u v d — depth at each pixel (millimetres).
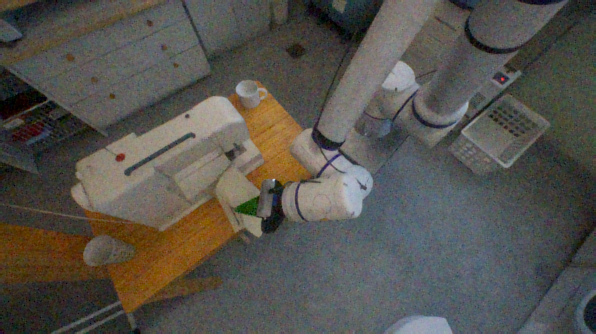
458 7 1151
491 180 1620
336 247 1437
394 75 845
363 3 1804
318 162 622
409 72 851
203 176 753
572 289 1225
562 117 1498
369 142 1056
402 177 1628
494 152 1706
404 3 402
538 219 1511
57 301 1315
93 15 1258
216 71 2029
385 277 1369
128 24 1348
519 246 1442
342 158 629
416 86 834
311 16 2334
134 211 585
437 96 654
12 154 1530
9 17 1164
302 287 1347
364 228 1484
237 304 1311
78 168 531
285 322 1277
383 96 854
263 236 1463
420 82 1568
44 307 1303
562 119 1504
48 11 1254
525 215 1521
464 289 1345
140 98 1715
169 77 1737
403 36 432
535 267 1394
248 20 1969
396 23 420
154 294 688
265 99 977
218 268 1387
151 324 1271
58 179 1615
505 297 1329
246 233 1470
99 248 668
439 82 619
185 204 718
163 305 1308
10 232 546
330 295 1330
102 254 676
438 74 617
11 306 1304
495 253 1425
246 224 743
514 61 1531
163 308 1302
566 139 1547
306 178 833
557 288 1297
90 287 1344
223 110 603
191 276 1369
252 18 1979
